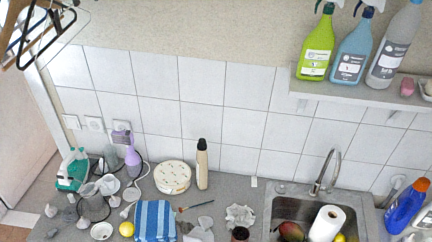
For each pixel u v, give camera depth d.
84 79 1.408
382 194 1.662
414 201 1.390
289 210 1.694
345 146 1.464
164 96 1.411
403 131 1.357
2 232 2.536
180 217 1.525
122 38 1.237
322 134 1.434
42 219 1.494
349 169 1.566
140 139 1.632
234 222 1.504
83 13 1.187
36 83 1.450
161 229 1.440
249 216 1.513
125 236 1.425
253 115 1.414
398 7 1.017
